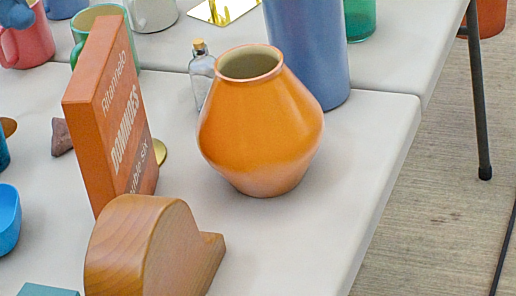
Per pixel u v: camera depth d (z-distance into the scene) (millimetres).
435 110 2485
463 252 2069
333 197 1120
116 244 889
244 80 1045
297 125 1071
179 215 943
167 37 1466
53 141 1253
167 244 920
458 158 2320
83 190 1198
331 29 1189
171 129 1274
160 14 1467
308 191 1135
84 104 944
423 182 2269
